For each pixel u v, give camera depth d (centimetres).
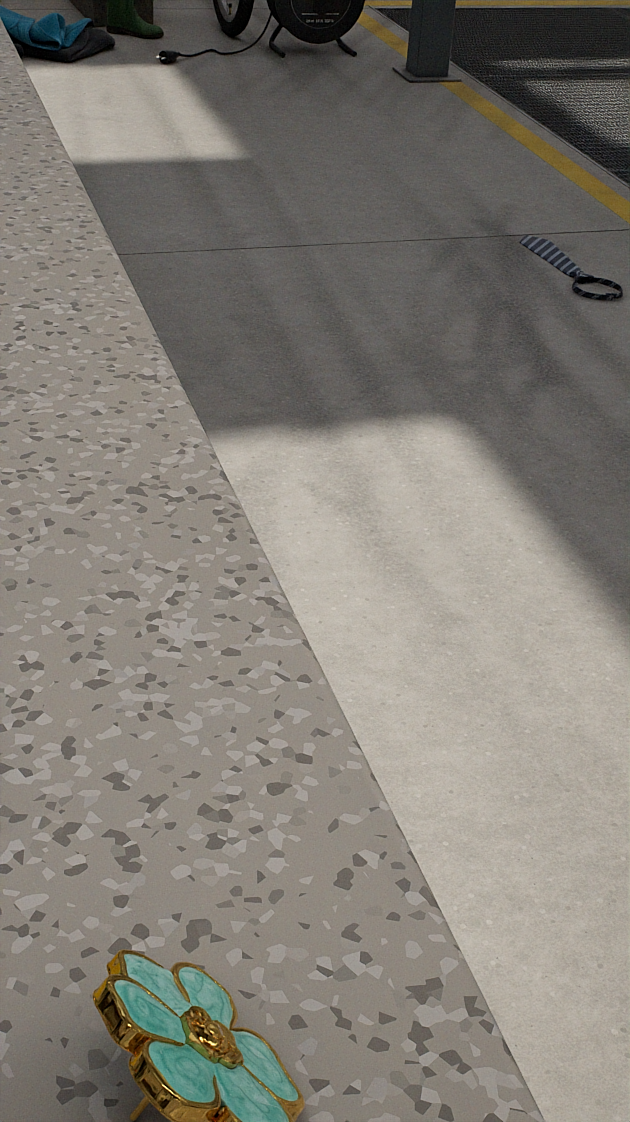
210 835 20.8
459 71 429.2
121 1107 16.9
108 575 26.3
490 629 184.4
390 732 165.7
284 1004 18.3
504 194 333.6
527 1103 17.3
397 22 481.7
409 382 245.1
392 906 19.8
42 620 25.0
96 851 20.4
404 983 18.7
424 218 316.3
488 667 177.4
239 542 27.6
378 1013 18.3
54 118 364.4
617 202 333.2
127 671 23.9
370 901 19.9
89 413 31.7
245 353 251.3
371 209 319.4
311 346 255.4
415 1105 17.1
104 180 325.7
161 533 27.7
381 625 183.8
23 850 20.3
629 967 137.9
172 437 31.0
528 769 161.6
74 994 18.2
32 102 52.1
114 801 21.3
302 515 205.8
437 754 162.9
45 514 28.0
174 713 23.1
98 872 20.0
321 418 231.9
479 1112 17.1
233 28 440.8
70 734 22.5
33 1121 16.7
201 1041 16.1
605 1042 130.2
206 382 240.6
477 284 285.0
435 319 268.9
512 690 173.8
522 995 134.3
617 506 213.2
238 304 269.6
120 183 324.6
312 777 22.0
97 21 449.7
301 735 22.8
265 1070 16.8
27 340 34.8
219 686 23.7
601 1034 131.0
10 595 25.6
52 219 42.0
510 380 248.1
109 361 34.0
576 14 508.3
